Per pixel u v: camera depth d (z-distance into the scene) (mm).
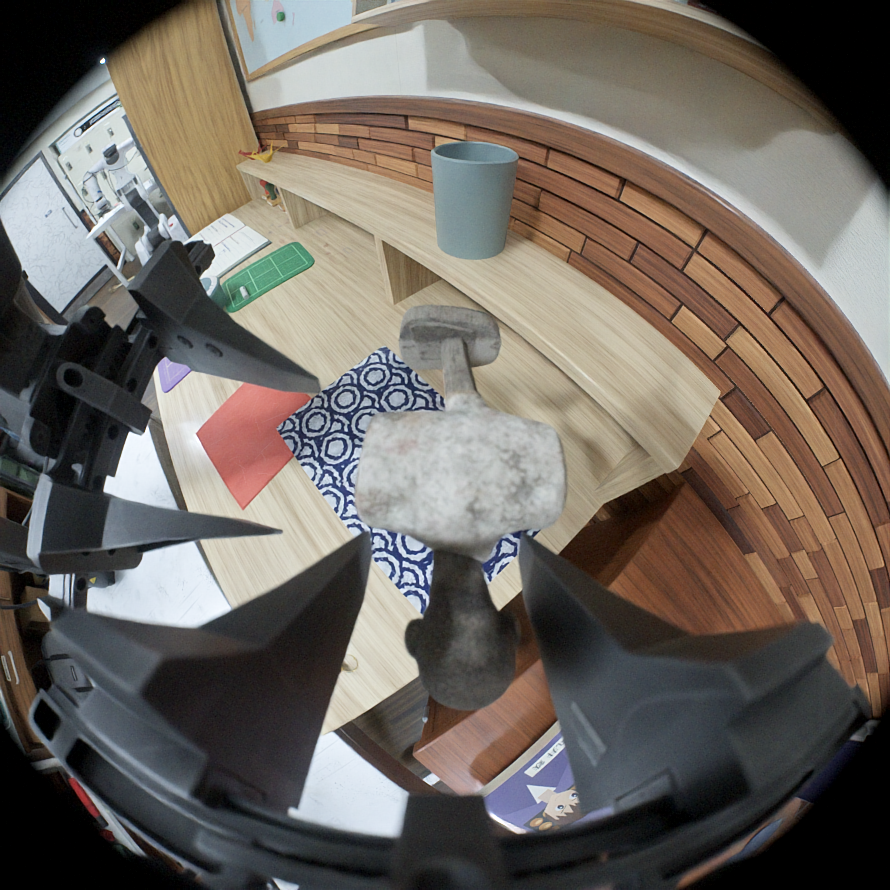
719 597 241
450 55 145
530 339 231
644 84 84
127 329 82
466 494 87
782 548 201
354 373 363
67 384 55
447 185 193
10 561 113
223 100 347
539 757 178
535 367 364
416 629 82
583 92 119
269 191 558
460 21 103
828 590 144
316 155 431
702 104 68
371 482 90
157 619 293
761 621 220
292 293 435
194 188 509
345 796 216
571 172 183
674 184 125
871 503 88
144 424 90
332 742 248
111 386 68
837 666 119
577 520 295
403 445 94
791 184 61
